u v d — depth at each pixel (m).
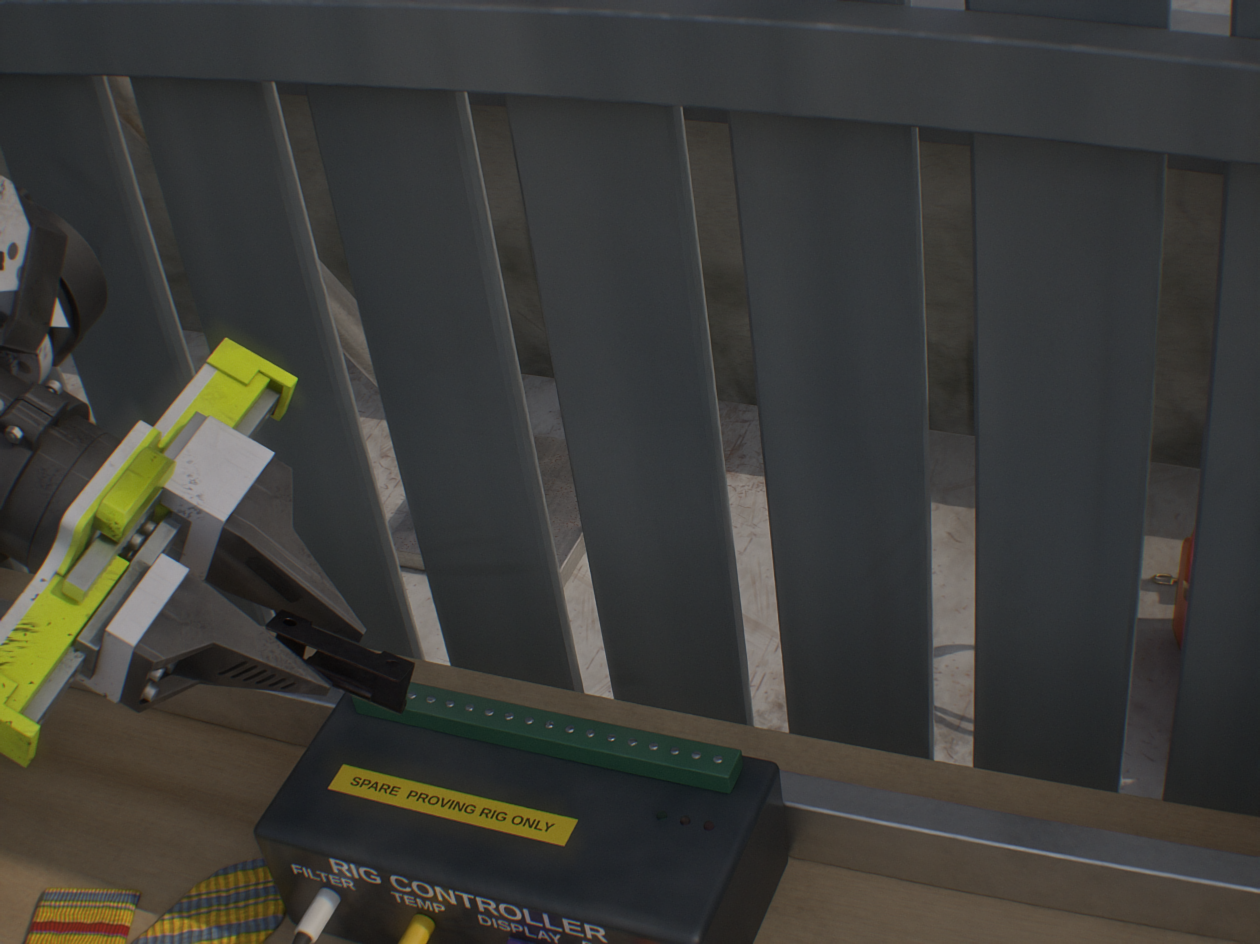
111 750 0.978
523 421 1.076
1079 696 1.045
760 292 0.943
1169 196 2.047
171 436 0.644
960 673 2.052
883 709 1.112
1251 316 0.842
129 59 0.954
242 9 0.905
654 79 0.846
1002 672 1.055
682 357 0.991
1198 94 0.748
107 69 0.965
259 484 0.636
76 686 1.017
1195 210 2.045
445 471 1.118
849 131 0.861
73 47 0.963
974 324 0.909
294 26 0.901
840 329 0.940
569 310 0.998
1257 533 0.922
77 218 1.094
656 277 0.962
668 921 0.758
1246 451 0.892
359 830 0.816
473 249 0.995
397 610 1.226
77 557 0.598
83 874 0.908
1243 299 0.838
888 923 0.833
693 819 0.801
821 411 0.979
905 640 1.067
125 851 0.918
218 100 0.991
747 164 0.895
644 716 0.957
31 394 0.595
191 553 0.637
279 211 1.029
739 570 2.231
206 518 0.620
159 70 0.952
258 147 1.003
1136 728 1.952
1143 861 0.791
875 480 0.997
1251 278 0.829
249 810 0.933
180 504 0.620
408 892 0.804
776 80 0.823
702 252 2.352
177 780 0.955
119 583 0.599
